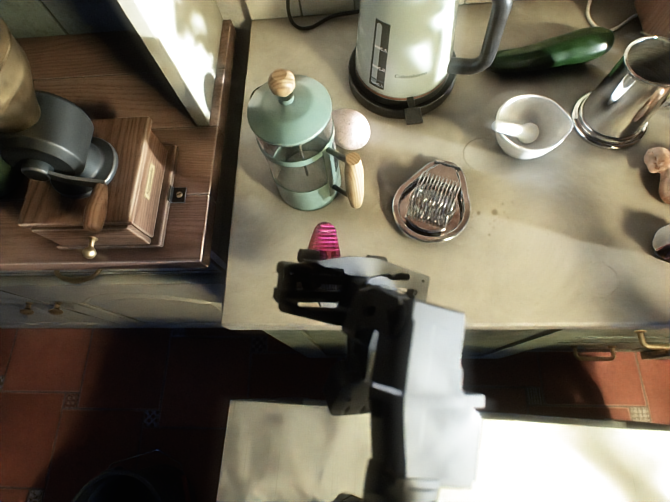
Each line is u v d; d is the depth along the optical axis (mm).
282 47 743
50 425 1439
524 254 573
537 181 608
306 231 616
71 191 558
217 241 726
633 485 616
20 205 680
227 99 749
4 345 1556
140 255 628
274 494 656
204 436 1380
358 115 611
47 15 762
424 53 561
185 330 1512
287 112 455
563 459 636
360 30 585
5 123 427
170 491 1193
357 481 652
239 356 1459
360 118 610
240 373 1439
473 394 277
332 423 684
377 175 637
